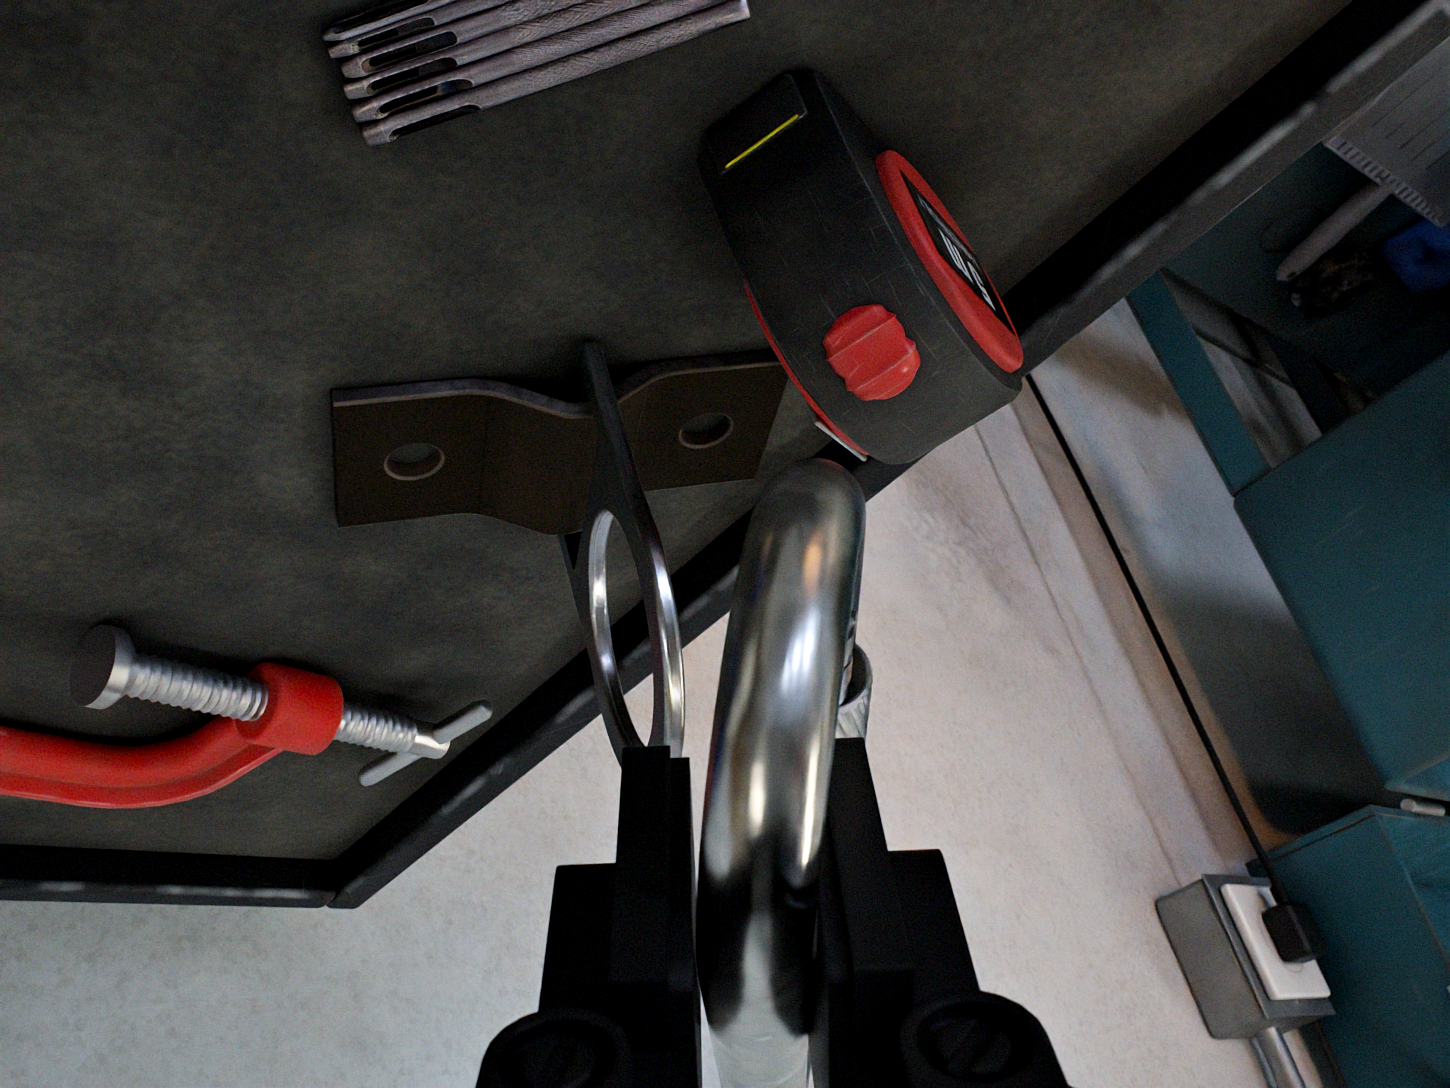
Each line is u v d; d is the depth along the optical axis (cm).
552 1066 12.2
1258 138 34.7
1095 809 113.4
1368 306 168.2
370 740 46.3
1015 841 103.4
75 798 44.3
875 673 103.4
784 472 14.9
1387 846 111.6
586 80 29.6
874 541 113.6
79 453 34.6
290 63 27.4
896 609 110.1
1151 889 112.3
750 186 30.3
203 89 27.4
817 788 13.0
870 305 28.6
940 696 107.4
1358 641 116.4
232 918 60.8
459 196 31.2
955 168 34.5
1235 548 167.8
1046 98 33.4
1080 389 162.8
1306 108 34.1
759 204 30.0
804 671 13.0
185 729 46.2
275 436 35.9
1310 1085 112.0
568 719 49.6
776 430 41.4
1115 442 160.9
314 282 32.1
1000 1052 12.0
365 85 27.7
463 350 35.2
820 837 13.2
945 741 104.5
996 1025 12.5
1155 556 150.3
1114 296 38.0
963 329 29.3
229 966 59.5
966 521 126.0
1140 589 143.0
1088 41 32.3
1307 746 149.3
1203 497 170.2
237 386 34.1
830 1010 12.9
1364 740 115.1
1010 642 119.2
